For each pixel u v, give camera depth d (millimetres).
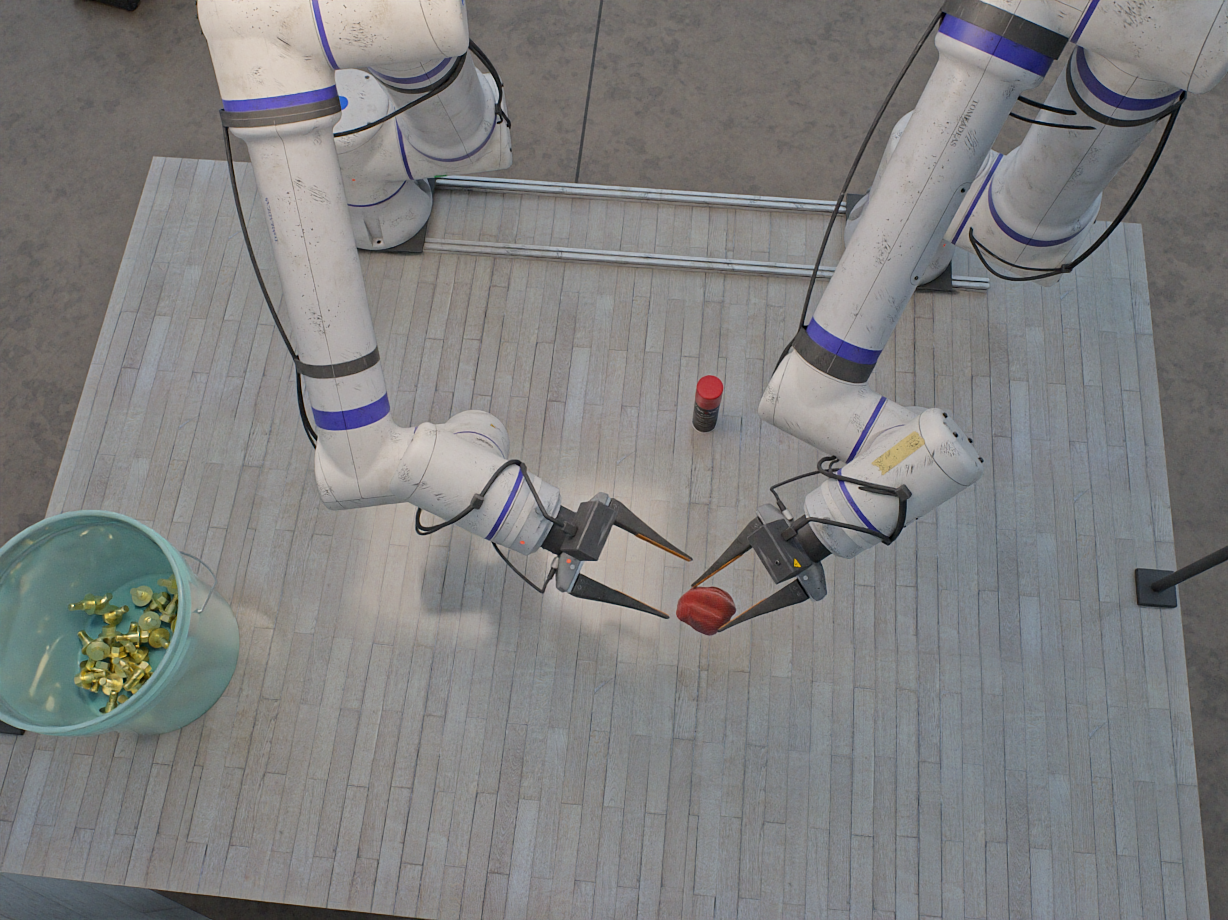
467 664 1650
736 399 1805
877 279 1224
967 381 1809
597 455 1772
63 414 2613
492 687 1637
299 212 1187
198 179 1989
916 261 1215
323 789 1586
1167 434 2539
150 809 1580
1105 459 1753
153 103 2954
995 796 1565
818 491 1242
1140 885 1516
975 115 1129
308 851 1555
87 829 1571
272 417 1809
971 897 1515
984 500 1731
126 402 1824
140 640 1626
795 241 1915
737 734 1604
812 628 1660
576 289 1888
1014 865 1530
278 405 1817
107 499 1760
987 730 1599
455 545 1720
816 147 2858
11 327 2705
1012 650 1642
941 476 1156
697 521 1727
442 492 1227
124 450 1792
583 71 2965
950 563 1694
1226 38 1004
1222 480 2494
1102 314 1850
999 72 1096
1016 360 1821
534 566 1705
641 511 1735
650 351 1841
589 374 1827
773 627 1662
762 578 1691
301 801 1581
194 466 1779
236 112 1133
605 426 1791
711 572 1331
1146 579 1666
